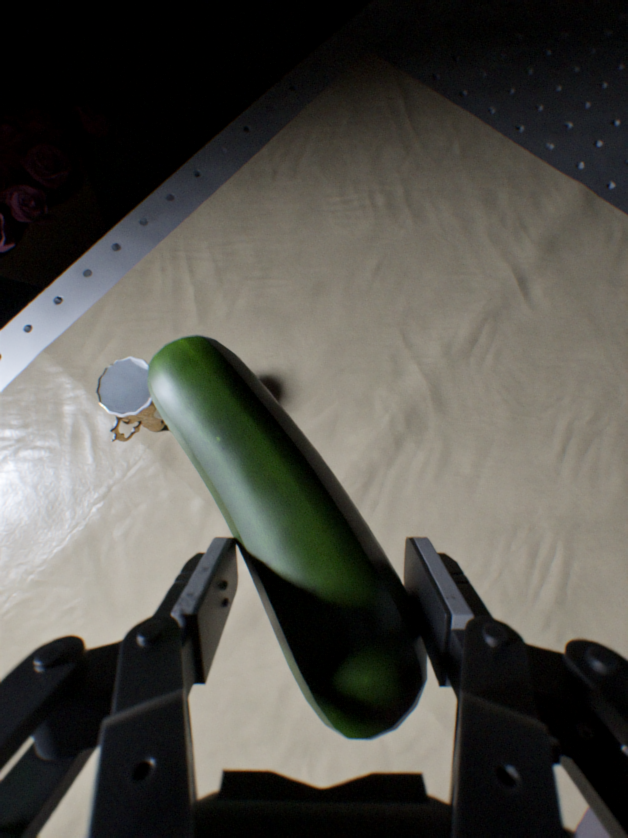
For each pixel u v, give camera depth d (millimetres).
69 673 64
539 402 385
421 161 452
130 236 436
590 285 414
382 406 385
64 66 1672
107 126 555
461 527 359
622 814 56
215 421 112
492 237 429
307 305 412
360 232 431
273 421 116
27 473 376
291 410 387
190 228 436
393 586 101
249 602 345
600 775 61
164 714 52
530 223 431
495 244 427
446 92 478
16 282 1430
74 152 516
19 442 383
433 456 375
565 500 363
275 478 107
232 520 110
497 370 393
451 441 378
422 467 372
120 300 417
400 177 448
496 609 343
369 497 366
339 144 460
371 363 397
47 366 400
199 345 120
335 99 476
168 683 61
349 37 501
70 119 1602
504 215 435
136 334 407
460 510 363
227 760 319
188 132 1576
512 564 351
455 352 396
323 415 385
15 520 366
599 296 411
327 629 91
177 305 414
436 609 84
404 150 457
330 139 462
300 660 93
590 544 354
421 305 411
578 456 373
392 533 359
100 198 1509
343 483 367
